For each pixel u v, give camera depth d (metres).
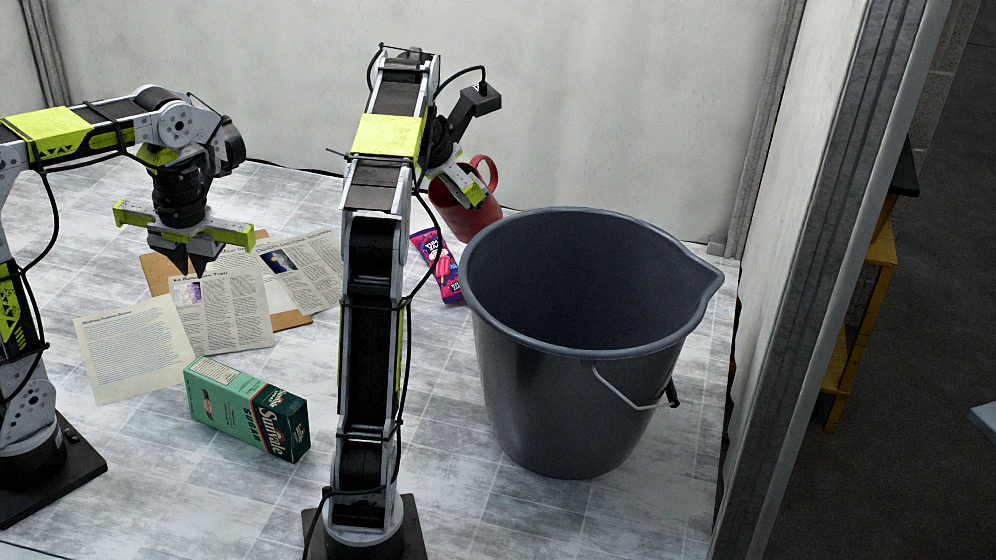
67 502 1.224
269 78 1.792
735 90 1.576
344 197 1.006
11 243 1.651
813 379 0.745
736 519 0.845
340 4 1.670
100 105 1.130
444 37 1.661
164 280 1.585
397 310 1.057
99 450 1.295
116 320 1.506
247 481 1.266
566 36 1.605
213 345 1.466
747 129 1.614
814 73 1.202
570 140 1.715
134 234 1.691
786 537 2.122
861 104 0.605
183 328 1.489
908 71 0.604
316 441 1.328
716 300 1.626
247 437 1.305
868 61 0.582
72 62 1.879
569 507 1.259
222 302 1.539
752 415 0.764
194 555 1.171
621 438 1.230
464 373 1.452
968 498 2.238
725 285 1.661
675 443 1.359
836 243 0.658
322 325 1.523
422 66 1.242
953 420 2.442
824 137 0.963
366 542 1.099
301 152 1.870
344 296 1.059
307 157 1.878
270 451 1.300
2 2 1.754
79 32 1.837
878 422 2.422
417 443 1.334
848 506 2.201
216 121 1.190
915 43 0.598
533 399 1.172
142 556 1.166
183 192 1.212
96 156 1.891
